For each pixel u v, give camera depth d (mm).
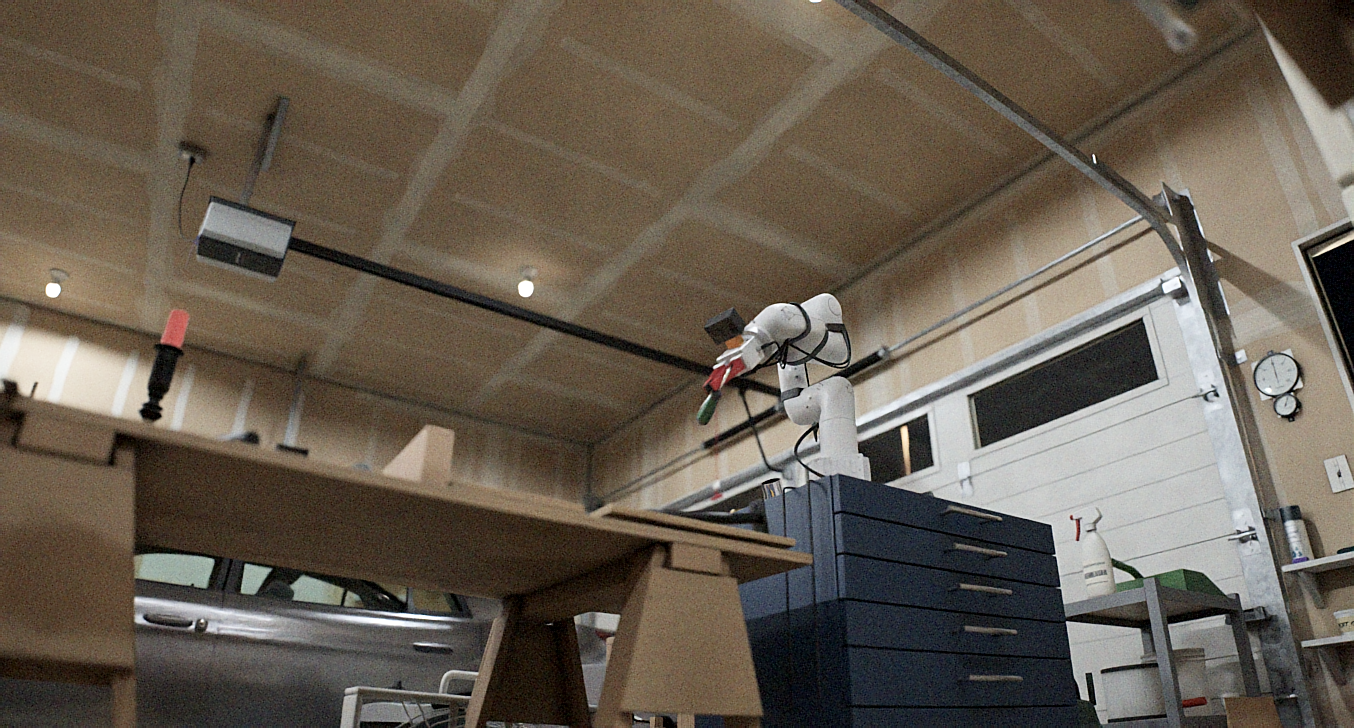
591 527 1120
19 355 4878
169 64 3227
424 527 1134
